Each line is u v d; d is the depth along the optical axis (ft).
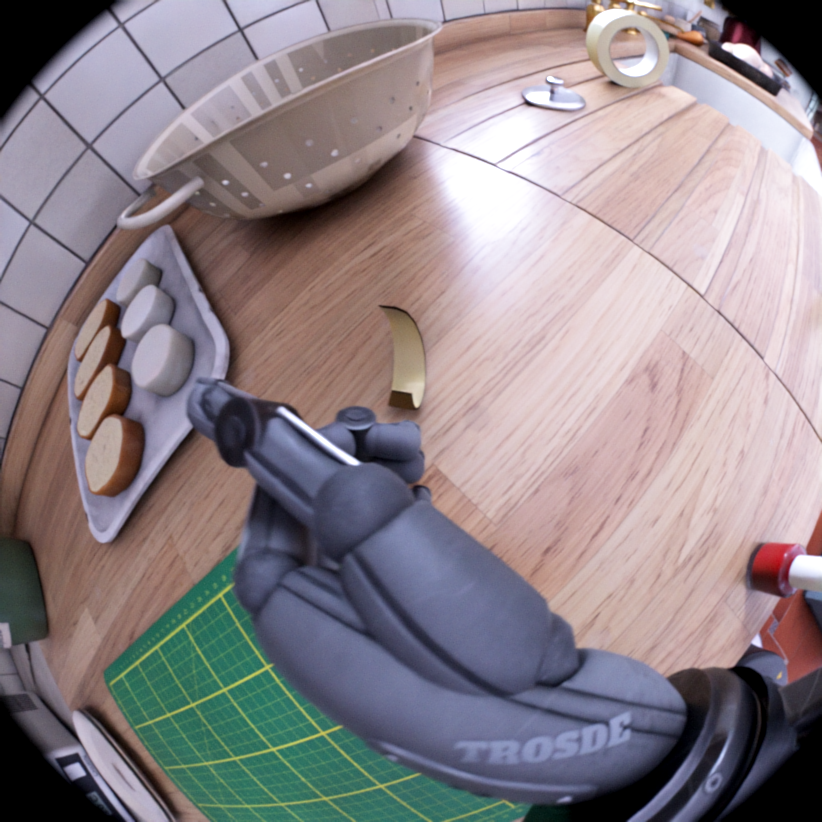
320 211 0.707
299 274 0.657
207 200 0.476
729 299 0.457
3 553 0.509
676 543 0.387
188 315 0.699
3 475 0.697
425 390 0.531
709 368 0.440
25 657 0.653
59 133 0.317
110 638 0.525
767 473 0.366
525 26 0.981
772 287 0.435
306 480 0.175
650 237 0.530
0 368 0.580
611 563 0.405
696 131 0.596
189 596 0.506
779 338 0.414
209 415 0.205
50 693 0.542
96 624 0.546
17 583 0.511
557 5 0.891
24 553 0.642
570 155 0.623
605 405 0.468
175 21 0.298
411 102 0.445
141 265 0.723
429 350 0.548
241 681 0.441
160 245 0.855
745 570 0.335
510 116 0.720
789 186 0.471
